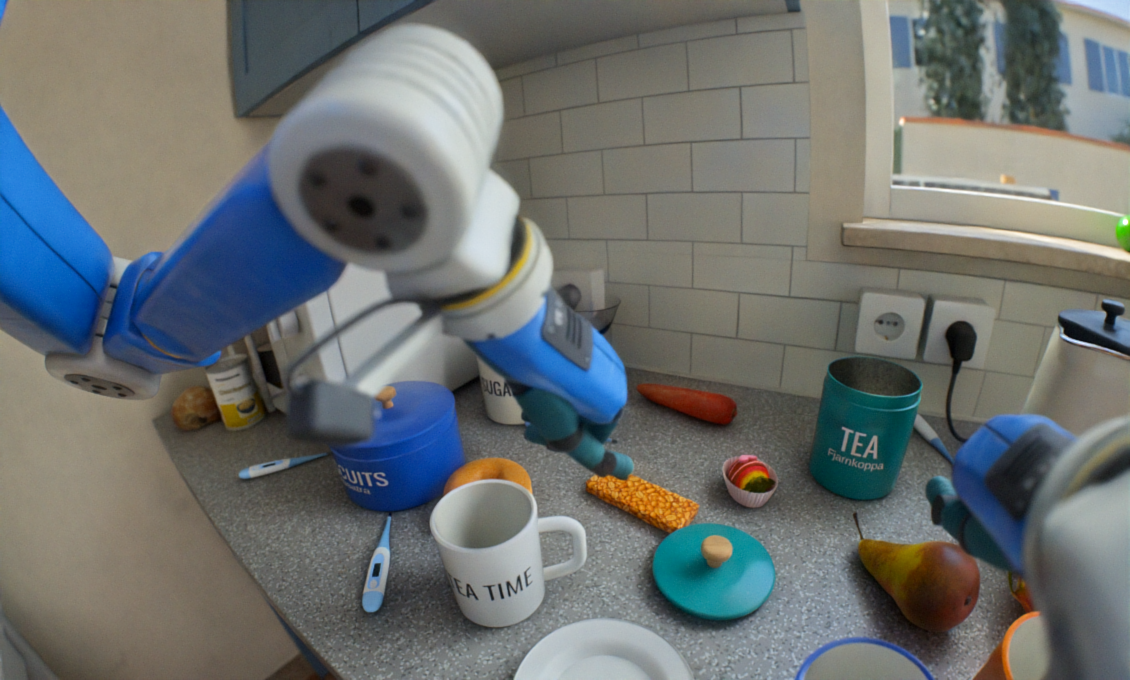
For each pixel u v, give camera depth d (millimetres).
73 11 397
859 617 272
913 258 493
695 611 296
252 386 644
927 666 214
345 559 378
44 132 429
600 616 315
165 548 693
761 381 660
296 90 649
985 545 120
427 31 133
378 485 432
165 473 704
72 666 445
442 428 466
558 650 274
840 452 397
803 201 546
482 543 365
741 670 254
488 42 583
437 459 460
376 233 133
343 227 131
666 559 348
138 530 645
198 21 624
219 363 631
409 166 114
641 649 270
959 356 429
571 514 433
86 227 181
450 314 178
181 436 605
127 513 627
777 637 273
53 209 149
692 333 700
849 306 554
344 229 132
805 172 532
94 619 525
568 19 517
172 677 654
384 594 340
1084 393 219
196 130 687
